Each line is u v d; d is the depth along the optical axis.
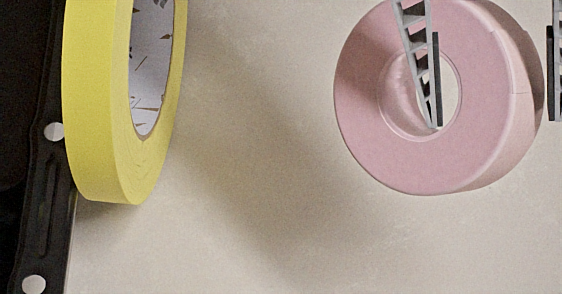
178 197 0.678
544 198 0.666
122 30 0.588
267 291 0.654
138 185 0.639
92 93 0.581
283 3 0.724
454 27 0.541
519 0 0.717
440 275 0.652
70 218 0.611
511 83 0.531
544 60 0.700
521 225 0.661
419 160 0.550
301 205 0.672
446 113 0.690
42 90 0.634
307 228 0.667
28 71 0.710
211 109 0.699
